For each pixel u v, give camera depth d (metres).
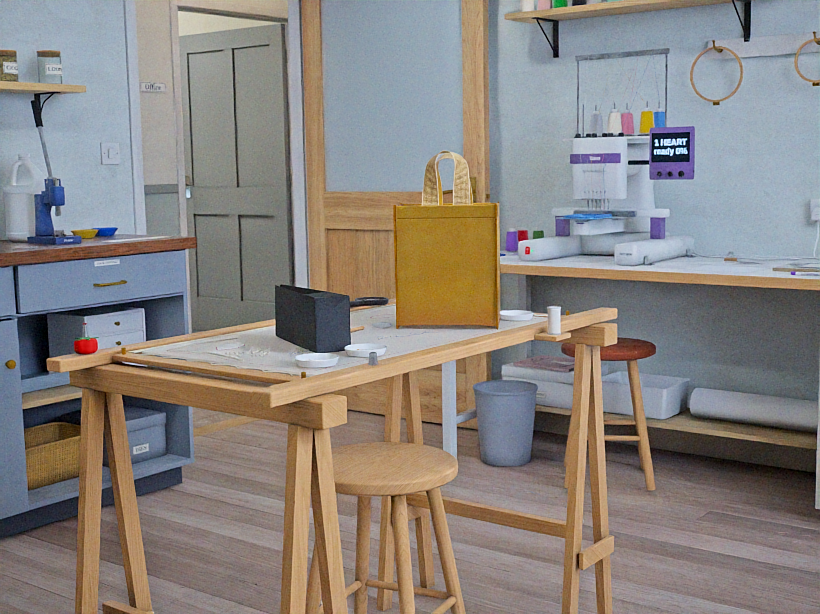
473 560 3.262
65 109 4.198
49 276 3.539
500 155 4.777
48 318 4.023
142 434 4.040
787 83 4.005
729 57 4.105
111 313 3.980
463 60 4.641
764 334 4.160
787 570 3.138
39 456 3.716
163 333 4.093
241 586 3.096
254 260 7.488
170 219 6.324
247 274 7.544
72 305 3.613
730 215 4.188
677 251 4.087
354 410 5.265
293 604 1.823
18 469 3.493
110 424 2.179
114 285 3.739
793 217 4.045
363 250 5.106
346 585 3.090
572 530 2.560
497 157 4.788
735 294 4.211
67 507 3.730
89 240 3.890
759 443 4.204
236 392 1.892
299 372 1.937
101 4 4.294
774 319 4.130
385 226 4.994
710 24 4.153
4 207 4.024
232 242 7.578
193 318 7.907
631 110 4.385
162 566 3.263
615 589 3.022
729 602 2.921
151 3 6.123
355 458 2.418
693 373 4.350
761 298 4.151
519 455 4.254
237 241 7.548
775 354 4.143
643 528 3.515
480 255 2.367
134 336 4.068
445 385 4.303
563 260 4.116
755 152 4.104
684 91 4.243
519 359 4.737
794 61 3.928
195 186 7.760
